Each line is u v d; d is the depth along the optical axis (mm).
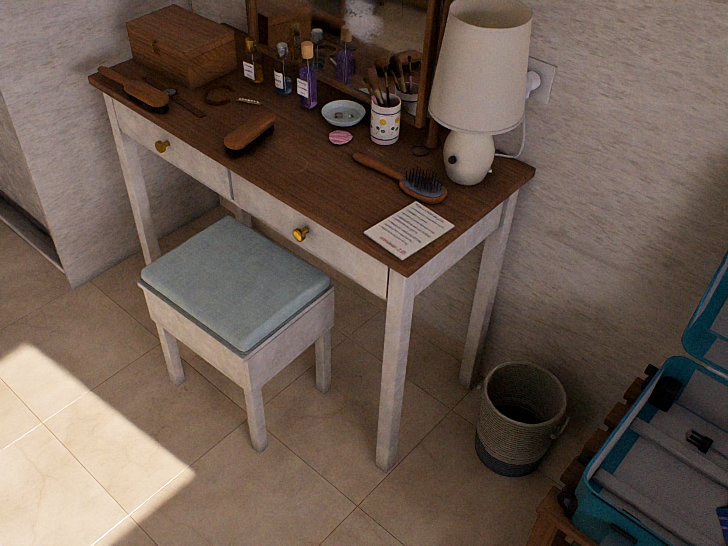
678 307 1504
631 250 1510
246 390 1695
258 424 1798
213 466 1853
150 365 2089
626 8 1254
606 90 1361
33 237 2360
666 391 1371
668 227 1422
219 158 1558
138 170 1991
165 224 2477
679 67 1245
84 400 1993
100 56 1972
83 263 2282
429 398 2029
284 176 1504
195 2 2106
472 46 1252
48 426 1928
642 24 1250
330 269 2357
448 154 1460
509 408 1932
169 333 1889
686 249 1420
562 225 1602
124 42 2008
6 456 1858
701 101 1249
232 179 1619
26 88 1853
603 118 1395
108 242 2319
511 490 1825
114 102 1810
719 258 1381
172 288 1683
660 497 1269
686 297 1478
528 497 1812
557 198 1572
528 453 1750
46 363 2084
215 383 2048
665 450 1339
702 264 1413
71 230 2183
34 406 1974
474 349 1936
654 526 1228
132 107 1714
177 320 1745
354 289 2320
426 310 2115
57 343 2141
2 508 1753
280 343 1682
